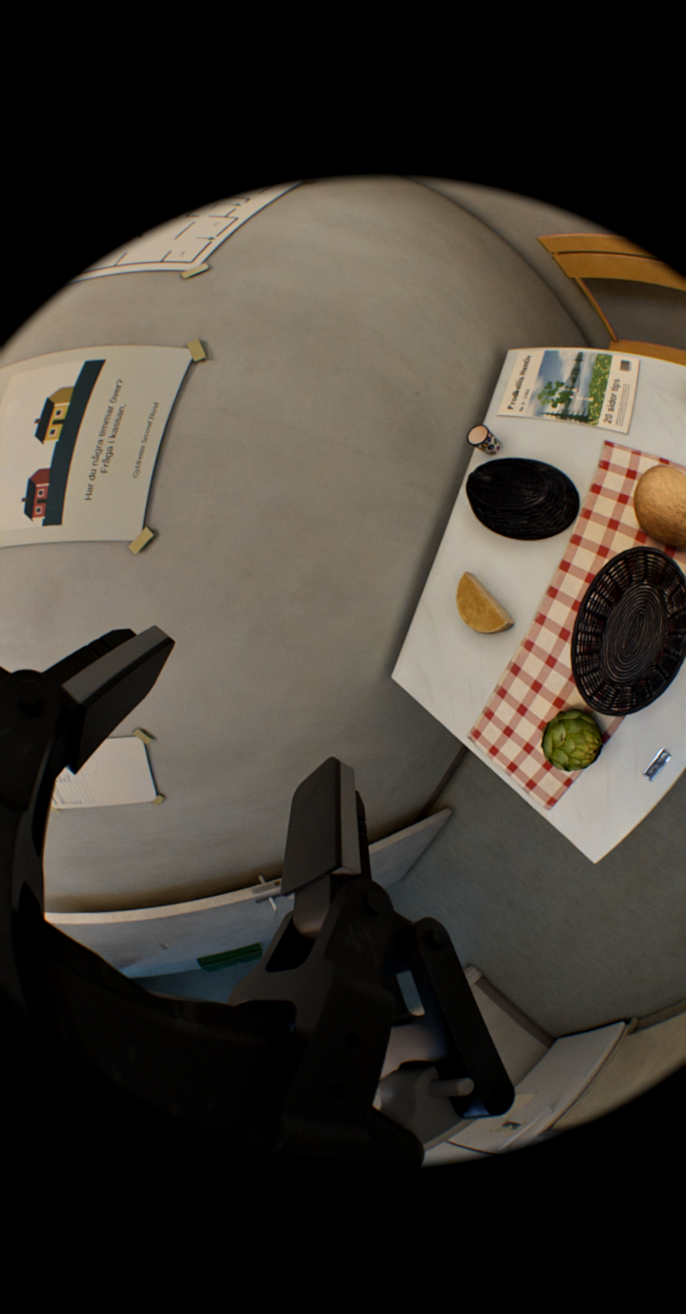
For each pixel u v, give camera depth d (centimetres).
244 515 40.3
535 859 113.2
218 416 29.0
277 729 67.8
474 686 58.2
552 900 102.8
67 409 13.6
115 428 20.8
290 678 62.5
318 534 49.2
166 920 62.9
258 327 22.0
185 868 74.3
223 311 17.2
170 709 49.2
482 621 52.9
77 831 44.0
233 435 32.1
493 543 52.7
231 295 15.4
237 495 37.9
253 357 25.4
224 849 80.3
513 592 50.5
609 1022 49.5
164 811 59.2
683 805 65.7
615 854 84.4
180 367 20.6
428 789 144.6
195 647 46.8
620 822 35.0
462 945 141.3
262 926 105.4
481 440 48.6
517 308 32.6
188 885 80.0
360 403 38.5
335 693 72.4
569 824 42.2
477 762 140.8
